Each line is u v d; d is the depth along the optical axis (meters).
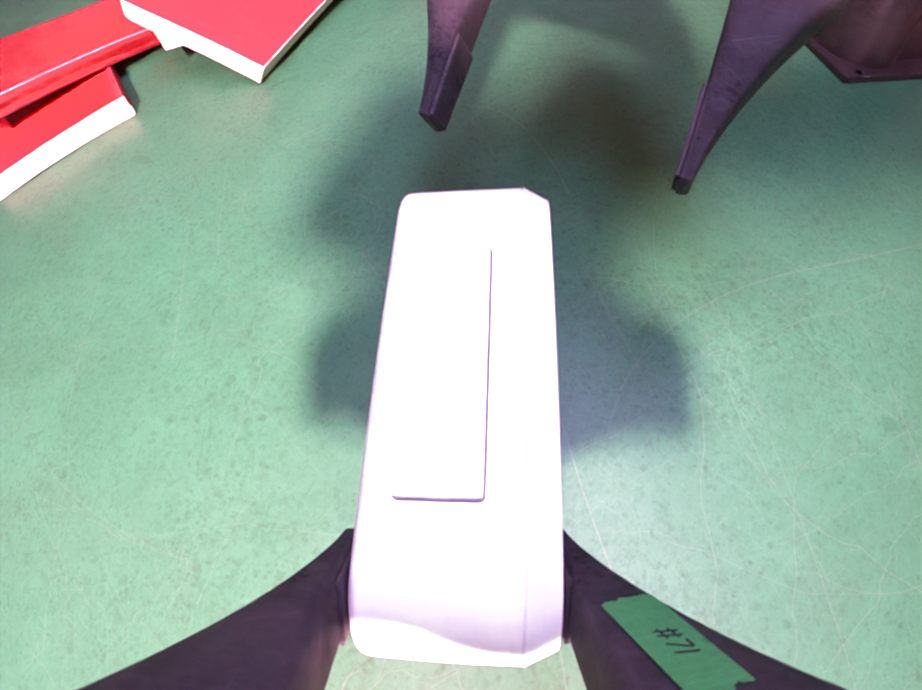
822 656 0.147
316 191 0.264
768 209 0.238
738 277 0.221
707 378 0.199
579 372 0.204
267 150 0.285
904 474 0.172
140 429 0.206
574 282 0.225
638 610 0.086
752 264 0.223
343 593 0.102
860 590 0.155
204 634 0.076
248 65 0.307
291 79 0.319
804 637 0.151
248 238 0.252
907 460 0.175
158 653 0.070
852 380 0.193
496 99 0.291
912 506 0.166
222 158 0.286
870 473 0.174
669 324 0.212
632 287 0.222
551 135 0.272
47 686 0.155
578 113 0.280
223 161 0.284
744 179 0.249
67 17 0.356
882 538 0.162
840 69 0.286
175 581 0.175
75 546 0.182
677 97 0.283
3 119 0.320
